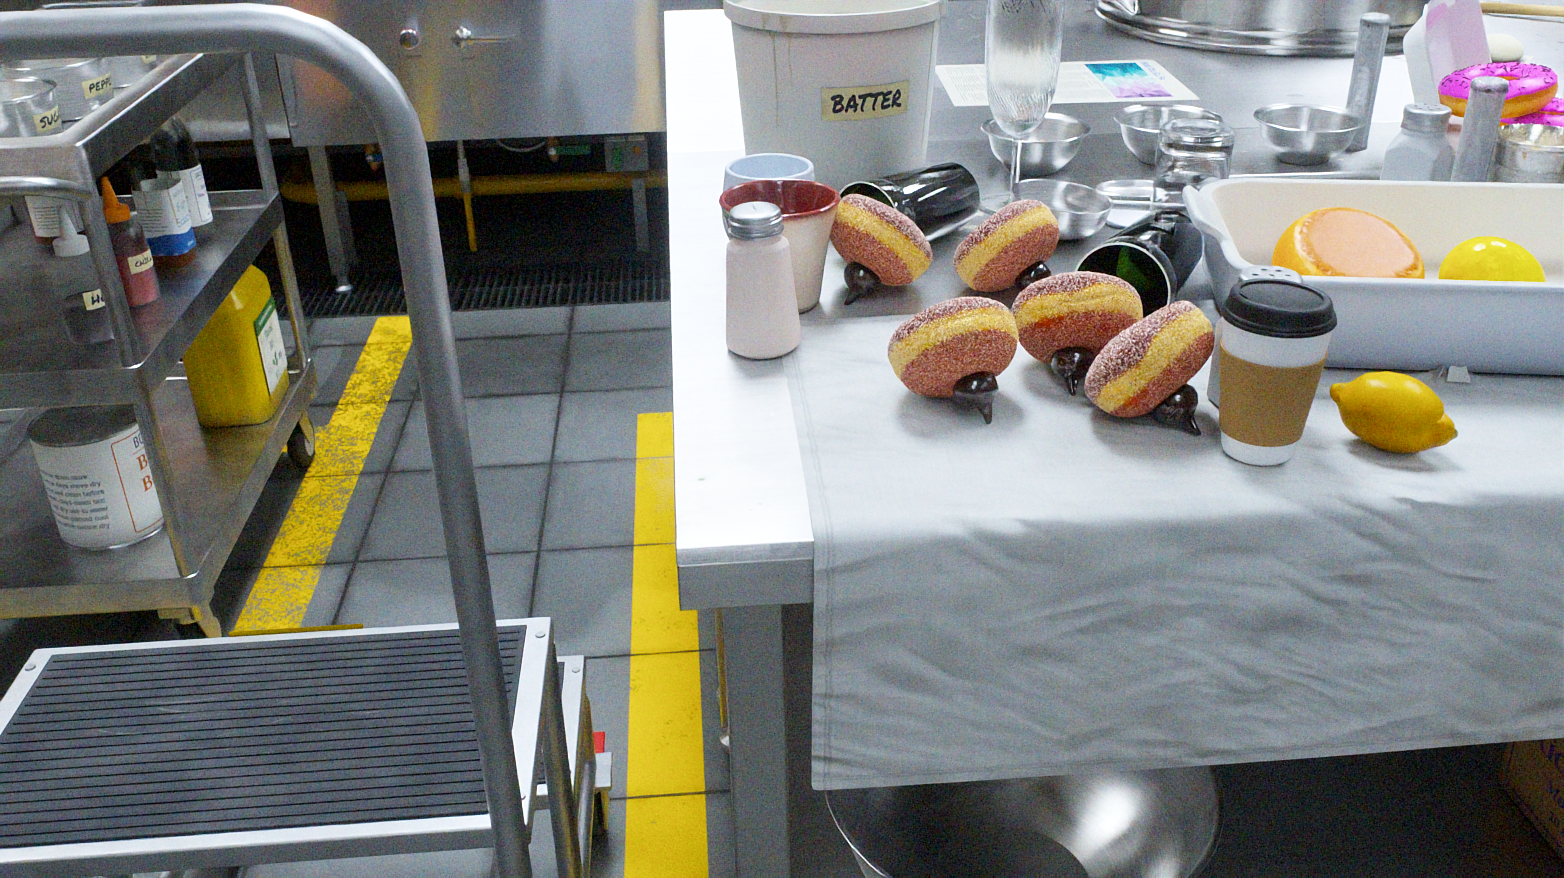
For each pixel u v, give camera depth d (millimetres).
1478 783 1419
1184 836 1253
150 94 1779
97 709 1139
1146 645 832
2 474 2174
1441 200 1095
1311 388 817
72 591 1841
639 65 3033
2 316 1933
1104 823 1337
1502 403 917
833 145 1242
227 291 2037
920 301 1097
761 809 913
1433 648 851
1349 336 939
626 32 2997
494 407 2730
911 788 1368
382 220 3766
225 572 2218
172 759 1081
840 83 1211
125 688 1162
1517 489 812
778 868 939
